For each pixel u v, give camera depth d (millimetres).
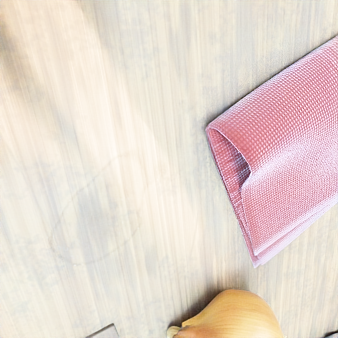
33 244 153
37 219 150
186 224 194
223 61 167
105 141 153
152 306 204
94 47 136
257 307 192
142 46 145
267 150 159
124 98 150
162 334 218
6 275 153
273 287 261
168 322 217
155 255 191
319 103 174
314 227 258
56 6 125
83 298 178
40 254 157
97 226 166
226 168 183
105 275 179
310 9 182
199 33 156
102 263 176
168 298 209
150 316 207
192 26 153
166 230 188
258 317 184
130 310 197
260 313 187
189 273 210
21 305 162
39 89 132
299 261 265
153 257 191
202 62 162
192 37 155
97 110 146
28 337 170
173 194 182
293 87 171
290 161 194
